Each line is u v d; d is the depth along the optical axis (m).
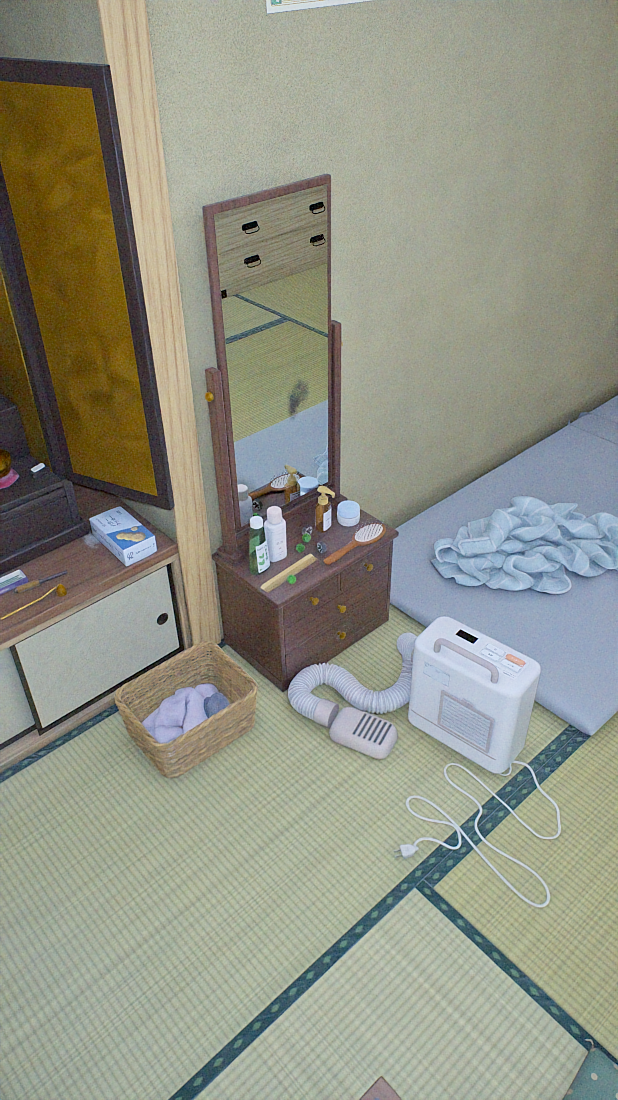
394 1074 1.483
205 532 2.097
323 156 1.824
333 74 1.745
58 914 1.729
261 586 2.032
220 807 1.922
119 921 1.714
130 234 1.498
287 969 1.630
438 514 2.706
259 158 1.714
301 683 2.146
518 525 2.487
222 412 1.859
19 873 1.804
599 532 2.474
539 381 2.921
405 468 2.600
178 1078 1.486
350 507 2.214
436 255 2.233
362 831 1.865
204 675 2.196
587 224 2.668
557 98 2.278
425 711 2.021
